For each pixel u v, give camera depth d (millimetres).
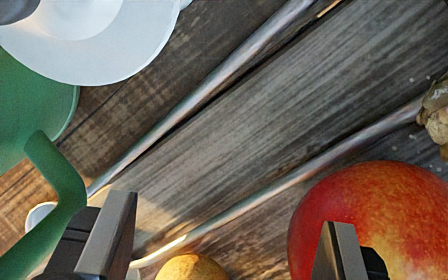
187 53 298
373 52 265
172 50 301
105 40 233
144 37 227
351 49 268
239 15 281
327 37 270
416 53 259
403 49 260
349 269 141
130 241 161
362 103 276
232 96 299
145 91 316
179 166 327
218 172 319
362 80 272
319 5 266
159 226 349
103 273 128
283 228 318
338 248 148
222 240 336
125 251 153
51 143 301
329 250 151
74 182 287
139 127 327
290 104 289
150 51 229
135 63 234
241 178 316
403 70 264
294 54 278
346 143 275
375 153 283
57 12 225
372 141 271
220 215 315
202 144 316
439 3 248
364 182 238
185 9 289
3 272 237
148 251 360
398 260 221
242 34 284
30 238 254
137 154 318
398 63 263
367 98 274
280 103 291
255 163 309
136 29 227
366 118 278
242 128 304
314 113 286
